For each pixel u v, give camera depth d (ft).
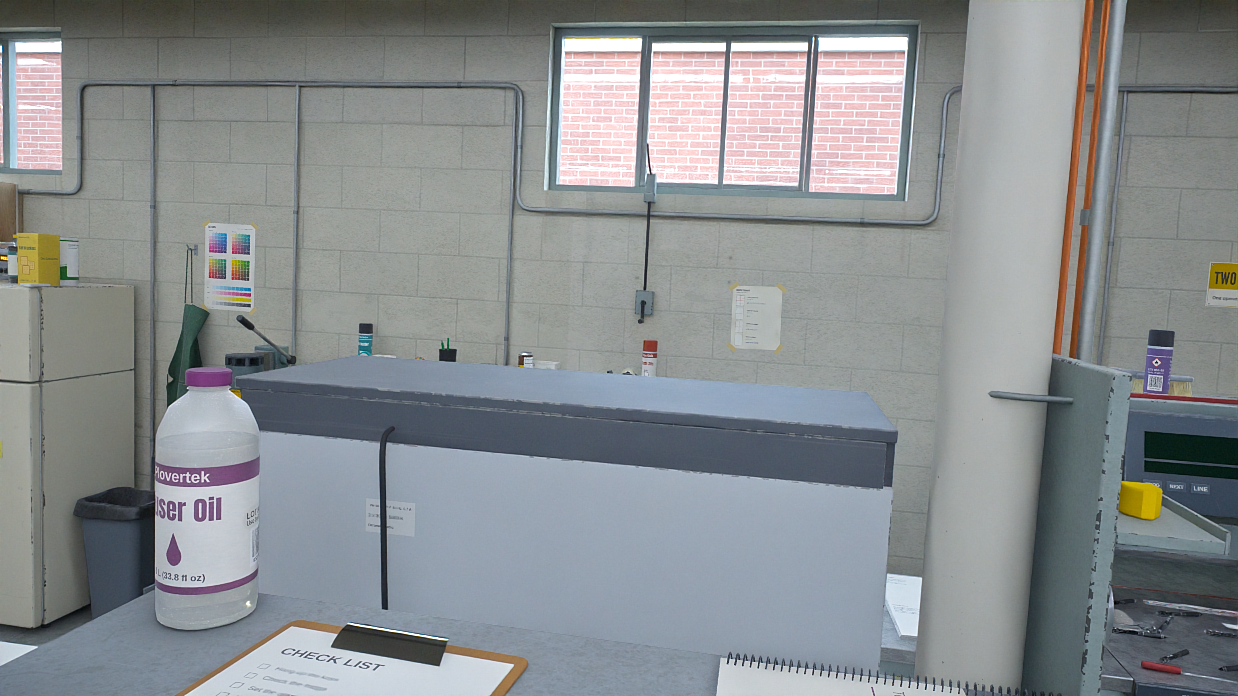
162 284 13.665
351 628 2.287
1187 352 10.803
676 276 12.017
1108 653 6.613
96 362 12.982
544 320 12.450
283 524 3.655
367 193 12.847
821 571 3.215
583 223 12.224
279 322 13.304
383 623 2.449
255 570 2.464
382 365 4.284
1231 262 10.628
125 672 2.092
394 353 12.959
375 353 13.021
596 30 12.207
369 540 3.580
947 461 2.963
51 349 12.158
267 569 3.687
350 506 3.585
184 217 13.494
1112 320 10.947
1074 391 2.746
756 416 3.268
